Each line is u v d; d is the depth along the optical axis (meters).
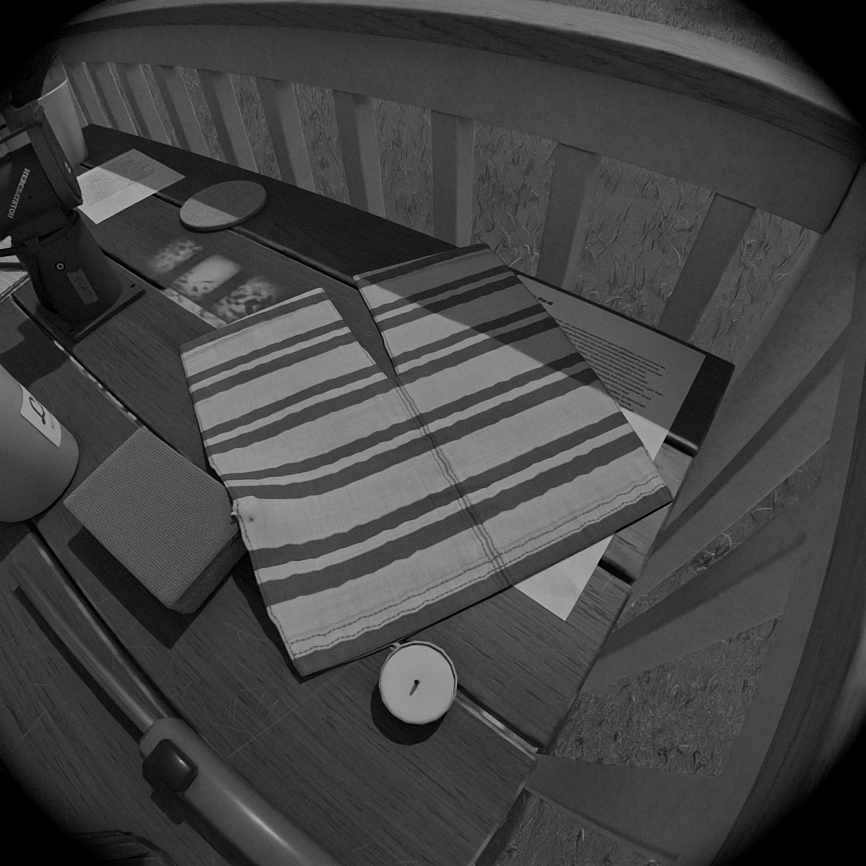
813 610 0.134
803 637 0.131
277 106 0.534
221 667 0.237
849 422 0.180
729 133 0.283
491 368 0.343
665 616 0.309
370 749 0.214
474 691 0.227
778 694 0.126
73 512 0.262
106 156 0.629
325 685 0.231
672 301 0.404
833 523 0.152
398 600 0.252
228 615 0.253
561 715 0.218
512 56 0.336
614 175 1.841
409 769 0.208
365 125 0.494
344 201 1.831
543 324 0.367
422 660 0.224
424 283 0.404
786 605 0.154
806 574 0.152
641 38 0.271
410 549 0.268
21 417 0.263
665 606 0.323
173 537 0.250
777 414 0.310
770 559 0.199
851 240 0.256
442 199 0.487
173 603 0.231
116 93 0.776
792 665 0.128
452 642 0.241
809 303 0.302
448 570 0.260
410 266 0.418
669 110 0.297
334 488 0.292
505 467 0.295
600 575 0.256
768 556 0.201
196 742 0.203
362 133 0.497
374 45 0.398
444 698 0.214
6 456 0.255
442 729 0.217
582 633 0.239
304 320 0.384
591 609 0.246
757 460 0.325
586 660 0.232
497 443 0.306
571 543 0.265
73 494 0.268
